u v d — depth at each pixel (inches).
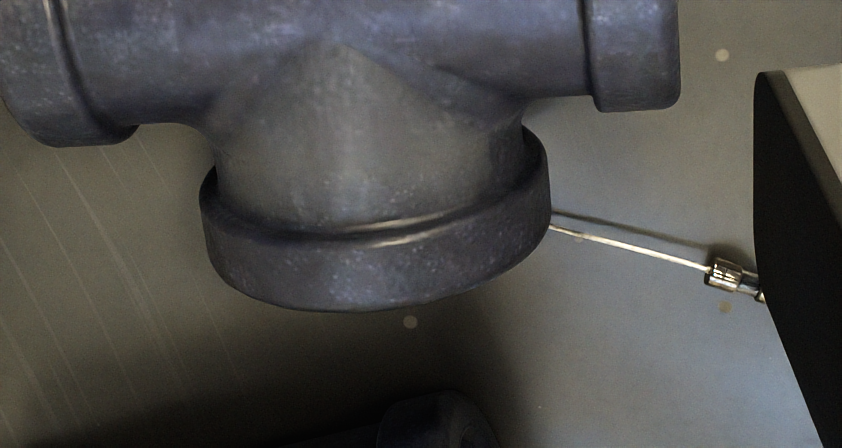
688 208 8.28
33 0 6.58
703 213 8.28
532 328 8.67
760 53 7.92
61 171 8.54
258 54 6.69
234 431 9.07
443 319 8.68
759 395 8.68
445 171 6.93
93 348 8.96
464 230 6.95
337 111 6.74
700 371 8.68
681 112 8.08
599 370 8.73
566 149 8.23
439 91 6.79
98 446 9.22
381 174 6.85
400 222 6.94
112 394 9.07
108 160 8.50
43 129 7.01
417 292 6.97
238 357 8.88
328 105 6.73
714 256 8.30
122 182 8.54
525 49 6.60
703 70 7.98
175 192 8.54
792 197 5.50
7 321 8.95
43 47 6.66
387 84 6.70
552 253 8.49
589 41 6.46
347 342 8.78
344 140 6.78
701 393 8.72
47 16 6.60
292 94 6.74
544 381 8.77
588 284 8.55
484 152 7.04
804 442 8.76
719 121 8.07
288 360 8.85
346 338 8.77
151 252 8.68
